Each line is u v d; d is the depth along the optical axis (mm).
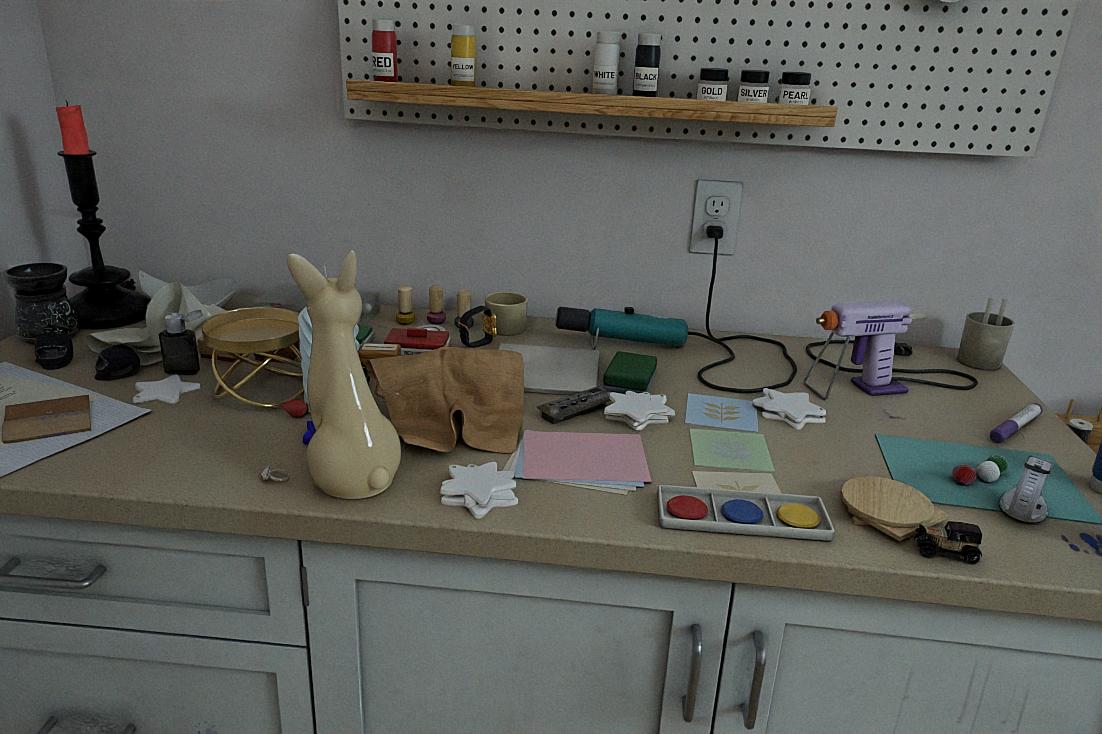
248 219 1393
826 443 1022
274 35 1275
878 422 1081
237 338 1041
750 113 1119
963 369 1259
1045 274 1299
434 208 1354
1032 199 1259
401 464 930
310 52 1279
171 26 1286
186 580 925
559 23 1193
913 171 1259
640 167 1296
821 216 1298
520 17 1195
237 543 891
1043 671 857
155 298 1186
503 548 829
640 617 883
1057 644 835
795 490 917
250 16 1268
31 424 963
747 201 1300
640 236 1338
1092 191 1246
